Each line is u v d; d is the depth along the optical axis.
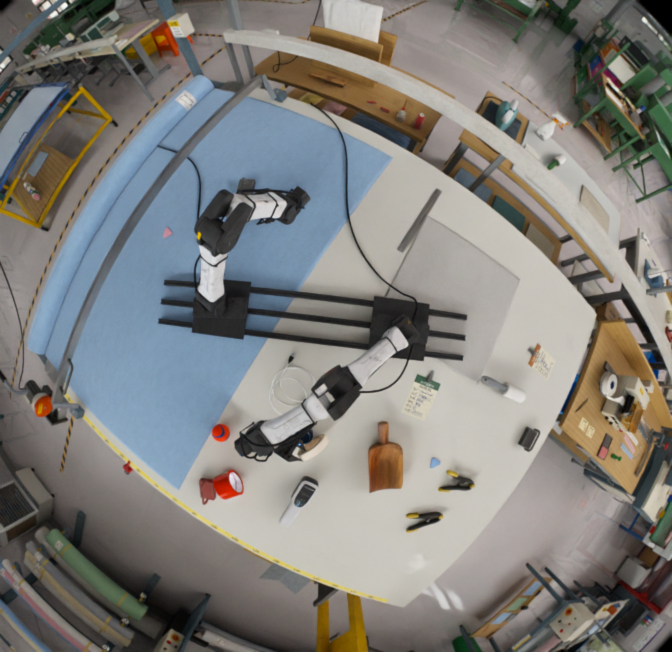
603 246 0.835
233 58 1.039
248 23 1.867
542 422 0.933
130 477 1.766
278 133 0.956
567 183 0.995
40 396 0.834
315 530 0.925
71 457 1.766
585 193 0.987
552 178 0.804
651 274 0.833
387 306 0.914
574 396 0.995
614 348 0.989
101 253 0.946
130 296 0.942
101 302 0.942
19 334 1.789
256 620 1.733
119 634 0.915
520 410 0.934
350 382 0.674
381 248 0.946
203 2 1.898
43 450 1.765
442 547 0.922
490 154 1.008
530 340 0.940
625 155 1.847
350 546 0.923
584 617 0.682
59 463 1.763
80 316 0.779
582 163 1.830
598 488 1.757
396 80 0.835
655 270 0.810
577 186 0.996
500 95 1.842
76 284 0.944
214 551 1.754
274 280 0.943
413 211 0.949
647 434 0.931
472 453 0.931
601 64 1.069
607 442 0.975
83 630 0.793
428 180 0.953
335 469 0.931
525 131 1.009
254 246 0.946
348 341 0.940
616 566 1.709
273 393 0.930
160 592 1.735
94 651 0.541
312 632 1.730
